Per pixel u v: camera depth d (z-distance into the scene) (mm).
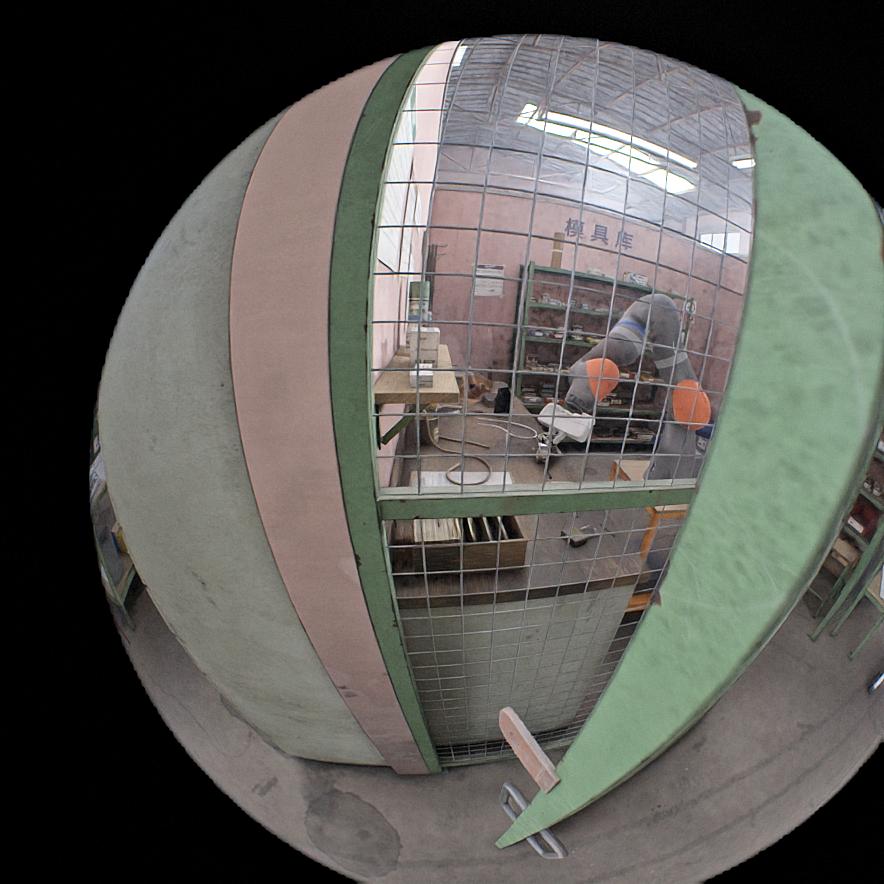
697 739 1056
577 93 3540
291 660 505
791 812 540
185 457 301
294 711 593
